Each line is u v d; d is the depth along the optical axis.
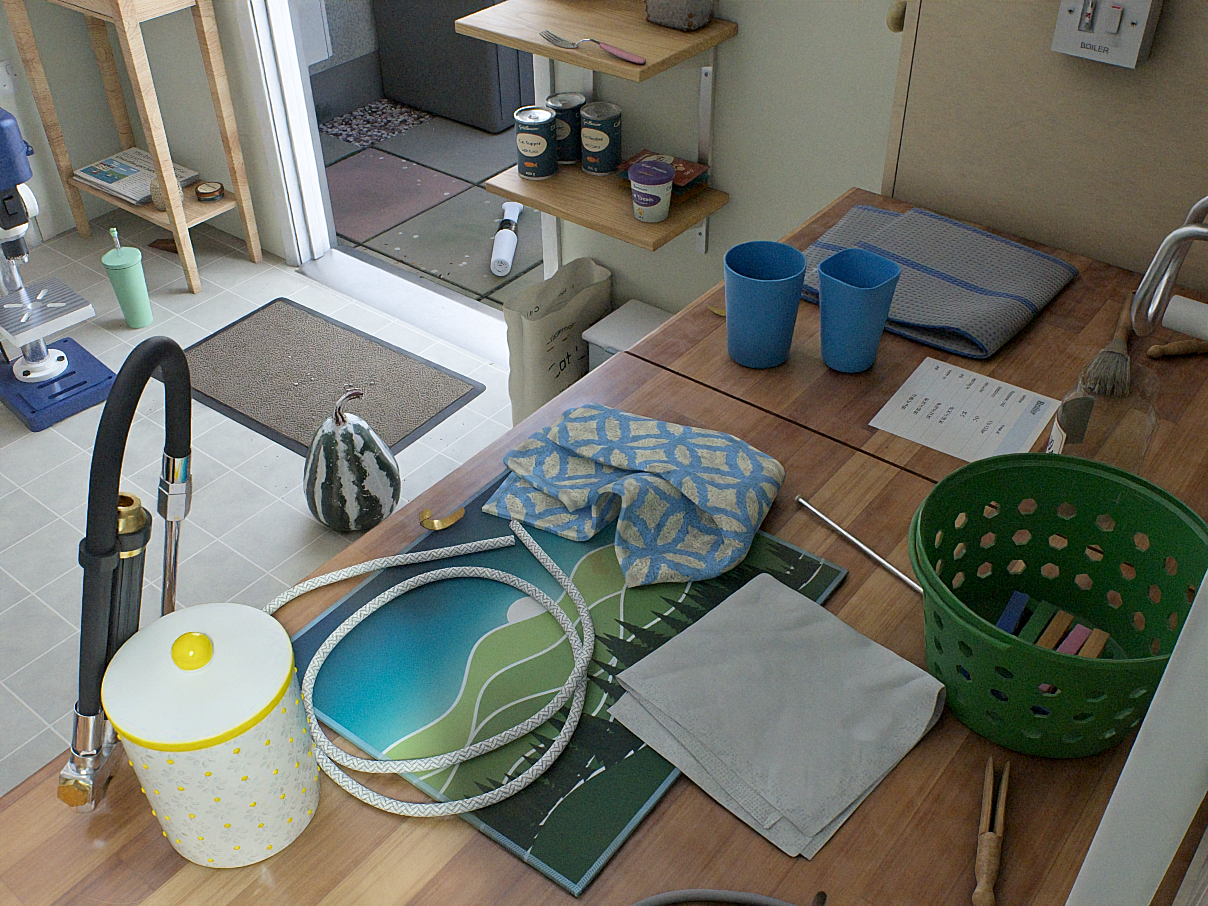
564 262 2.471
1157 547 0.791
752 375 1.102
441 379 2.689
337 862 0.705
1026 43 1.200
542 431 1.002
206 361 2.758
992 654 0.706
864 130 1.876
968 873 0.695
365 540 0.929
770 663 0.814
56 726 1.929
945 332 1.143
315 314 2.920
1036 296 1.175
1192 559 0.762
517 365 2.326
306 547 2.262
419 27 3.719
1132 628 0.817
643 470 0.923
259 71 2.786
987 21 1.213
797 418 1.048
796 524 0.938
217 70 2.808
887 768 0.751
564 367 2.351
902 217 1.307
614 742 0.767
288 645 0.675
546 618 0.855
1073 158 1.229
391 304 2.943
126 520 0.638
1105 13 1.102
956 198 1.337
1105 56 1.121
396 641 0.838
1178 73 1.123
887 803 0.734
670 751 0.758
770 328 1.076
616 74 1.772
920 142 1.330
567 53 1.811
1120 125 1.182
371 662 0.823
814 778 0.744
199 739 0.624
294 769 0.689
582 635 0.841
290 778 0.687
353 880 0.696
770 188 2.047
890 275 1.072
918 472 0.988
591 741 0.768
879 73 1.810
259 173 3.023
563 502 0.930
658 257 2.296
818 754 0.758
